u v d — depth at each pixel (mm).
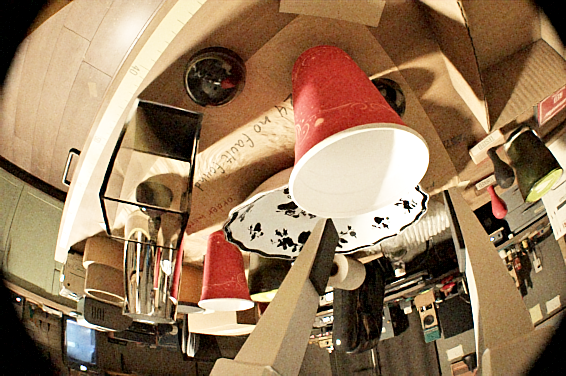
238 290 350
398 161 169
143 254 307
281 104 236
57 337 1265
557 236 311
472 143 308
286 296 79
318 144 123
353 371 2318
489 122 192
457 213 76
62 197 1551
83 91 996
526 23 154
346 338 1040
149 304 279
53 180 1434
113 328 419
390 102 214
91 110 1098
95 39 814
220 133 254
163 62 184
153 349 1957
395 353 2148
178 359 2088
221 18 165
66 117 1079
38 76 822
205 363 2277
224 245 389
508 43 179
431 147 305
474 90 168
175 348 2037
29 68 761
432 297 1988
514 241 1416
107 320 417
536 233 1379
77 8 662
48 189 1460
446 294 2051
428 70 216
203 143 261
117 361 1605
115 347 1675
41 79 843
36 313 1132
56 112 1031
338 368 2396
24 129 1025
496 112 189
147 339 1668
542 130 297
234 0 155
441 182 374
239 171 301
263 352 62
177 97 213
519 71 179
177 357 2093
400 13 171
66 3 320
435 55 202
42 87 880
